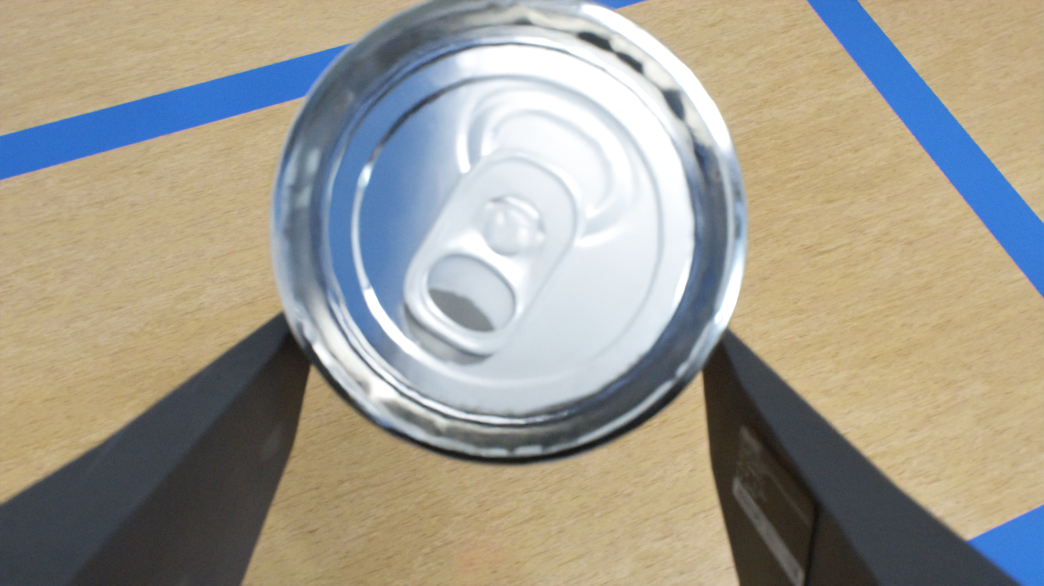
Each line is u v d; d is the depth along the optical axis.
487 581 0.328
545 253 0.090
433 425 0.093
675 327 0.094
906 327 0.388
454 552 0.332
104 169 0.415
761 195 0.421
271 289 0.386
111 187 0.410
